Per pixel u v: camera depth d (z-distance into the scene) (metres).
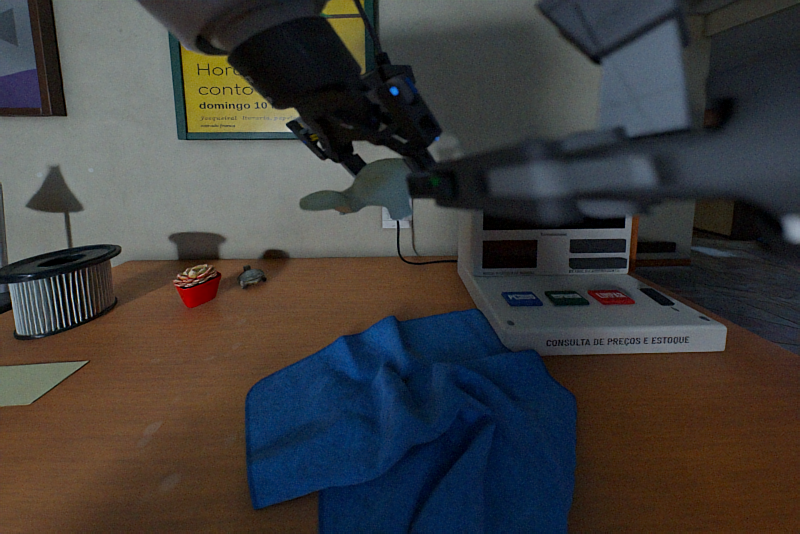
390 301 0.428
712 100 0.063
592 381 0.278
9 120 0.566
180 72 0.541
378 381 0.271
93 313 0.389
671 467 0.202
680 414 0.243
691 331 0.311
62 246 0.595
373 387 0.268
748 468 0.201
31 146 0.572
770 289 1.600
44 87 0.537
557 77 0.585
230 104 0.554
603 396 0.261
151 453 0.214
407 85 0.143
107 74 0.562
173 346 0.332
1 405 0.255
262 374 0.289
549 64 0.582
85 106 0.567
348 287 0.473
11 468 0.204
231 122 0.558
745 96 0.052
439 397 0.235
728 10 1.655
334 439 0.214
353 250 0.612
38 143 0.572
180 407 0.252
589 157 0.066
